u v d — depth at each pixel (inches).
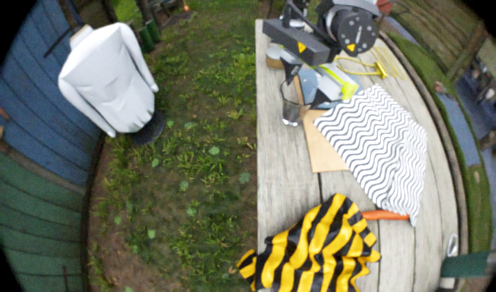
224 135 49.93
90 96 26.62
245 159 47.05
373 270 11.28
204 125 51.40
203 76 59.98
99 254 35.00
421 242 11.62
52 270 16.63
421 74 44.54
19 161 13.73
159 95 57.13
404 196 13.62
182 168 46.17
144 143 48.89
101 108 31.30
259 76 19.66
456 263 7.51
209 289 33.95
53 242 20.94
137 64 34.62
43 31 11.20
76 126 34.52
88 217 39.30
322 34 8.04
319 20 7.88
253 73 59.88
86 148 39.55
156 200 42.61
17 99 10.64
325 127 16.59
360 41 7.02
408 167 14.78
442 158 15.33
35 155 19.17
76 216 32.64
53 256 19.18
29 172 16.88
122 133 51.23
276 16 81.67
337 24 6.70
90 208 40.55
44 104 20.70
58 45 19.26
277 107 17.79
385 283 10.55
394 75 21.15
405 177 14.42
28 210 14.83
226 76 59.50
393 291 10.01
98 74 24.29
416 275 10.20
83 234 35.81
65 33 19.81
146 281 33.57
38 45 11.84
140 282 33.23
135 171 45.79
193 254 37.41
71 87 21.09
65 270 21.49
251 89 55.41
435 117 39.95
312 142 16.00
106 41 21.62
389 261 11.41
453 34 44.92
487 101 80.49
